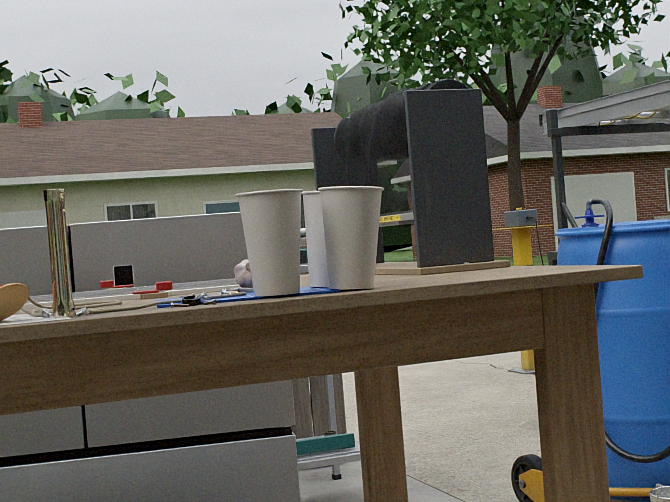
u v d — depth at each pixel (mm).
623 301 3089
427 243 1761
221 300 1357
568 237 3247
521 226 6552
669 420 3057
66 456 2489
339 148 2203
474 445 4511
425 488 3820
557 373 1502
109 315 1264
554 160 5016
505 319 1475
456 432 4833
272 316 1360
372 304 1354
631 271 1488
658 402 3063
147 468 2497
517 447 4402
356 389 2242
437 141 1770
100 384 1285
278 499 2555
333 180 2234
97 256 2477
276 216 1349
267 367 1357
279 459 2556
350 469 4232
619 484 3129
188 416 2515
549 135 5009
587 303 1521
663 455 2972
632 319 3079
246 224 1365
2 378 1247
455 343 1448
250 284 1550
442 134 1774
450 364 7311
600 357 3138
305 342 1375
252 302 1306
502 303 1474
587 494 1516
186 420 2514
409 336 1425
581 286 1518
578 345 1514
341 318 1392
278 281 1356
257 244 1356
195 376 1325
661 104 4444
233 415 2535
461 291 1397
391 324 1417
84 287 2471
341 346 1392
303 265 3623
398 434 2243
